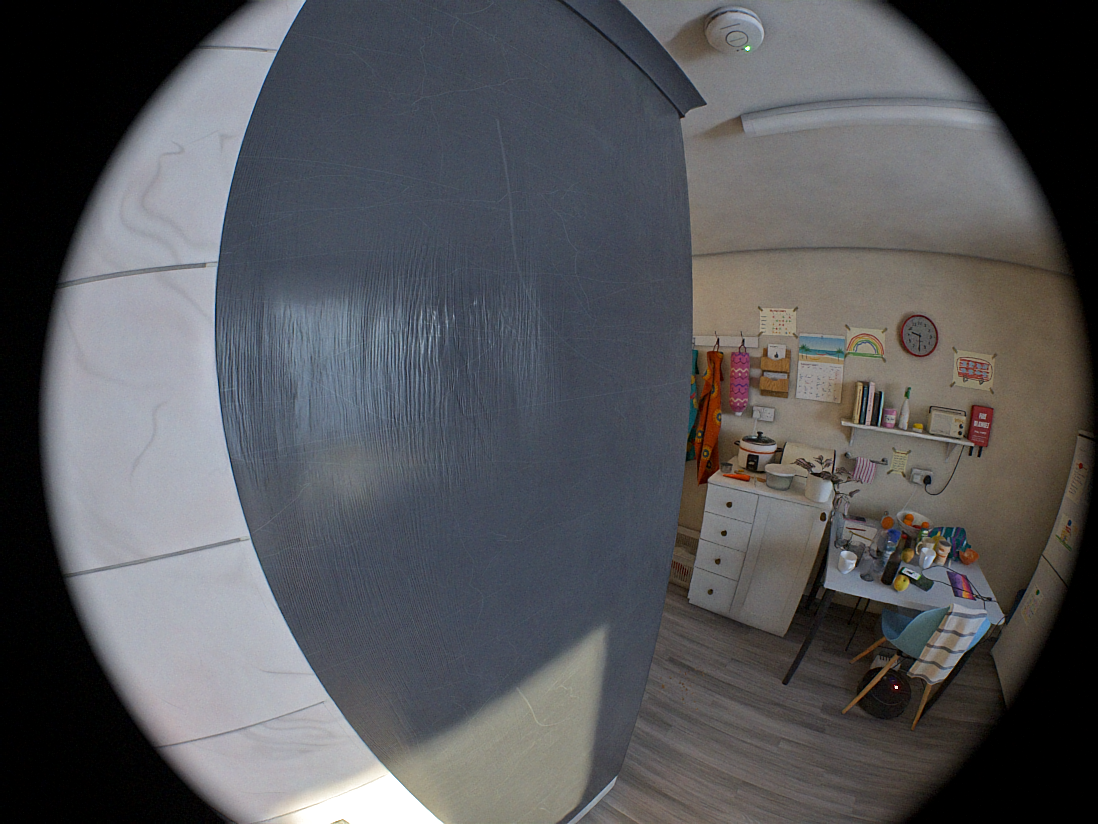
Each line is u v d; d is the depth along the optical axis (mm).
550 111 237
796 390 1831
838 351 1604
